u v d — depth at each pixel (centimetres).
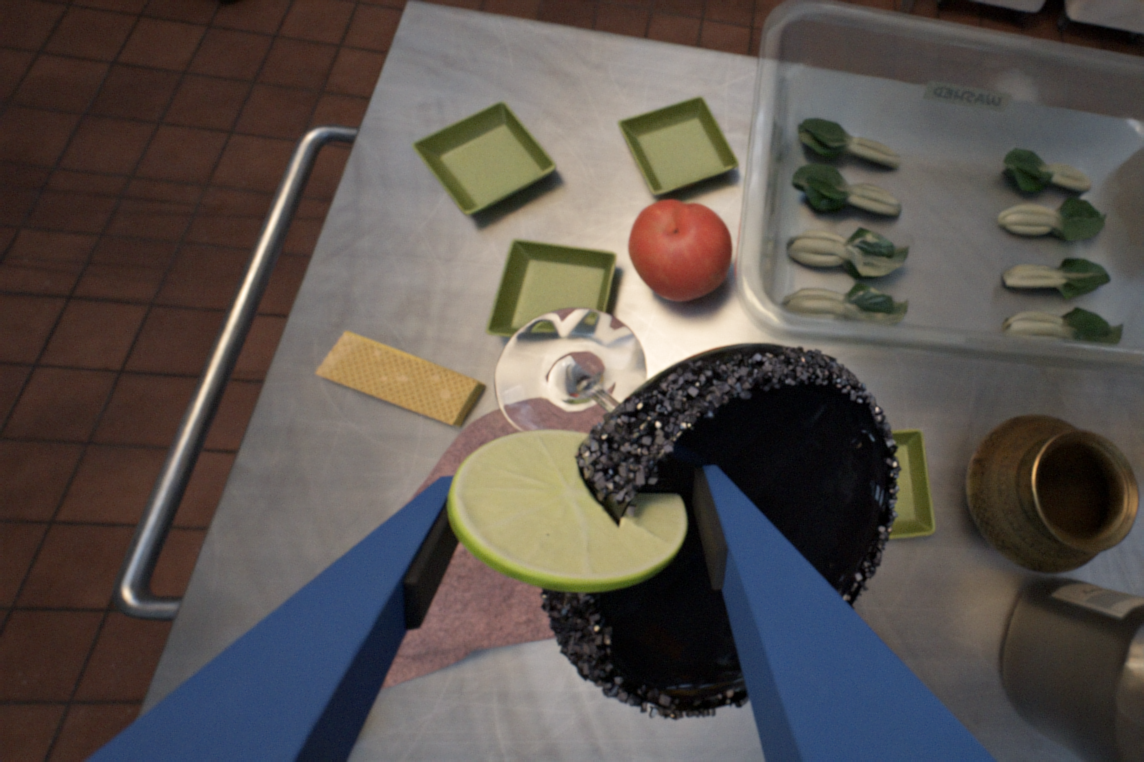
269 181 131.4
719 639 13.9
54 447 109.1
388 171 45.6
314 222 130.3
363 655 6.5
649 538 10.4
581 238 46.6
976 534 44.7
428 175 46.0
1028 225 52.6
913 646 41.4
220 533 36.4
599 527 10.0
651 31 162.7
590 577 8.8
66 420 110.7
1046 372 50.2
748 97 53.7
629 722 37.1
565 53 51.8
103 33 135.3
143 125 130.4
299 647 6.3
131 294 119.4
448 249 44.5
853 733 6.3
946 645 41.8
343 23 146.9
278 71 139.9
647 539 10.3
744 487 13.5
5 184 121.7
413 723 35.2
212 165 130.3
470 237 45.1
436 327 42.5
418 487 39.1
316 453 38.7
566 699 36.9
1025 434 39.1
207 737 5.2
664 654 12.9
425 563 8.1
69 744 96.8
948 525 44.6
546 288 44.3
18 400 110.4
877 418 15.0
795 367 12.9
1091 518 42.0
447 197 45.8
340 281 42.4
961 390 48.3
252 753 5.1
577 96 50.6
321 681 5.9
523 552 8.7
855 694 6.8
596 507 10.4
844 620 8.1
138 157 128.1
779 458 14.0
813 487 15.1
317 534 37.3
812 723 6.3
